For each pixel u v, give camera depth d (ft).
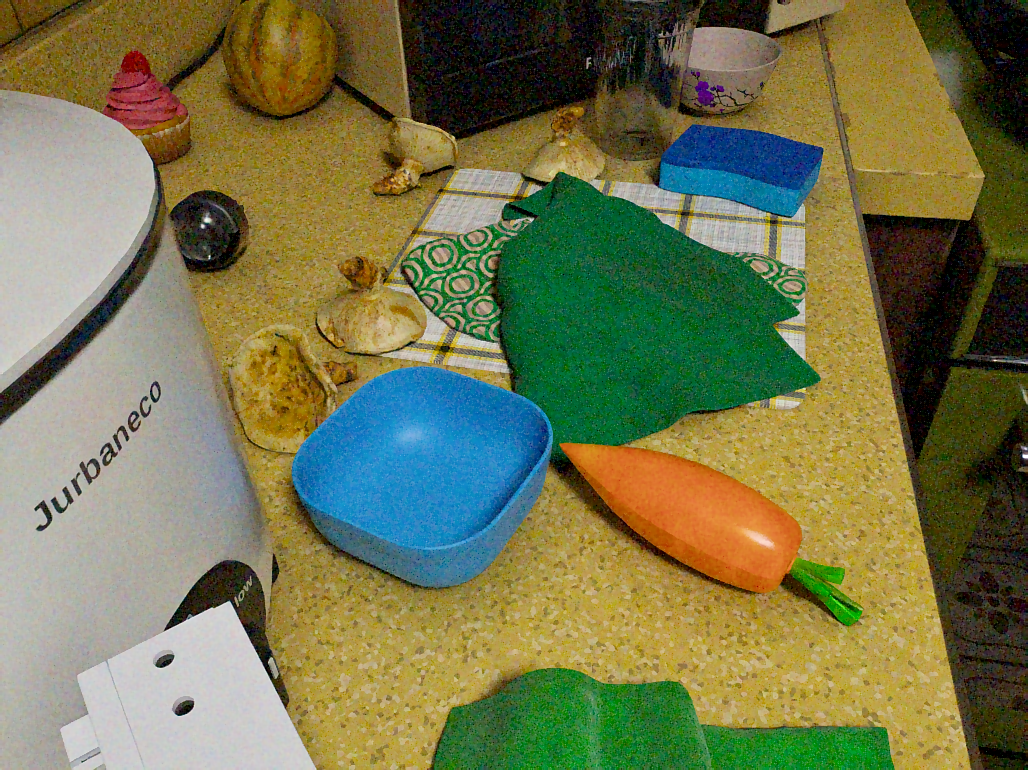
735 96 2.312
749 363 1.596
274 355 1.468
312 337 1.708
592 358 1.551
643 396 1.528
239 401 1.474
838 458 1.424
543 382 1.505
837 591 1.169
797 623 1.192
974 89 2.807
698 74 2.270
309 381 1.463
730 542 1.165
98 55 2.361
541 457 1.234
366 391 1.366
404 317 1.660
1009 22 3.242
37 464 0.680
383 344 1.639
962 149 2.232
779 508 1.203
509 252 1.719
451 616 1.216
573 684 1.015
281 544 1.320
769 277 1.775
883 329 1.674
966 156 2.203
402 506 1.349
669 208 2.035
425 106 2.191
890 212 2.227
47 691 0.755
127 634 0.824
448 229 1.991
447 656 1.169
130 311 0.768
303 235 2.000
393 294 1.675
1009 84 2.829
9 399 0.639
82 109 0.982
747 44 2.460
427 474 1.398
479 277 1.785
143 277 0.798
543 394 1.495
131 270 0.757
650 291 1.712
